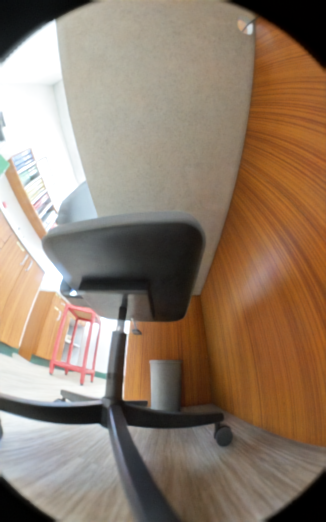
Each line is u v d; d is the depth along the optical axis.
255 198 0.310
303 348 0.146
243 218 0.392
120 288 0.328
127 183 0.436
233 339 0.463
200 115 0.267
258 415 0.221
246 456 0.116
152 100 0.242
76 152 1.719
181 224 0.229
